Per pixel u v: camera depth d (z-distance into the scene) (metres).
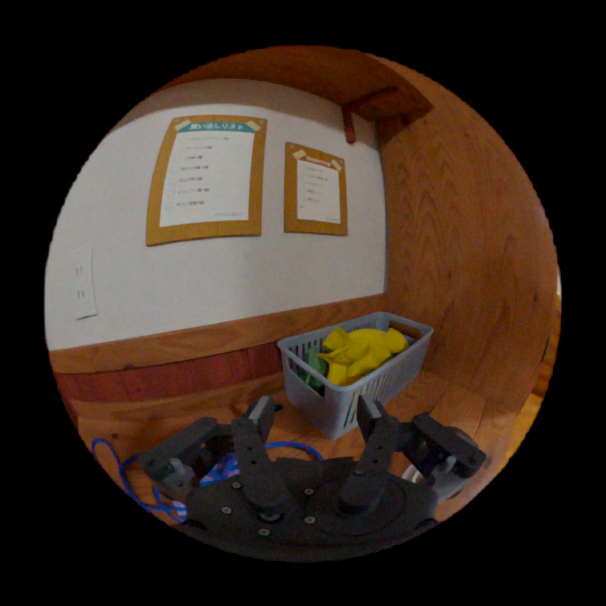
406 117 0.278
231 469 0.189
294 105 0.263
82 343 0.153
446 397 0.308
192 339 0.277
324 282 0.417
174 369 0.274
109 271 0.184
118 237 0.182
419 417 0.075
